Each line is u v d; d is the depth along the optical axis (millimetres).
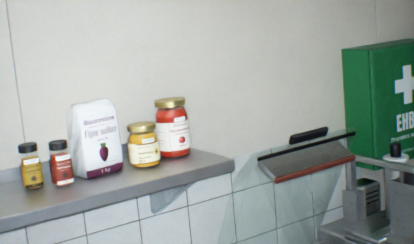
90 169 1482
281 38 1944
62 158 1428
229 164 1543
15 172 1532
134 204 1727
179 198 1802
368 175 2214
